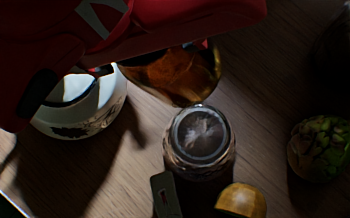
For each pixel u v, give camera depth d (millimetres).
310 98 903
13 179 895
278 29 916
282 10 920
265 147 895
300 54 911
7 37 432
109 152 898
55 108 791
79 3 419
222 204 839
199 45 587
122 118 903
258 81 907
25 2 397
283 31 916
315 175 834
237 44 914
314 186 888
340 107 901
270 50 912
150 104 905
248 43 914
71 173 895
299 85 906
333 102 902
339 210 883
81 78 773
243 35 916
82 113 801
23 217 1178
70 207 889
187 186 890
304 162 830
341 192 886
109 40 501
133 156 896
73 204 889
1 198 1184
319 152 822
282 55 911
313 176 835
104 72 611
